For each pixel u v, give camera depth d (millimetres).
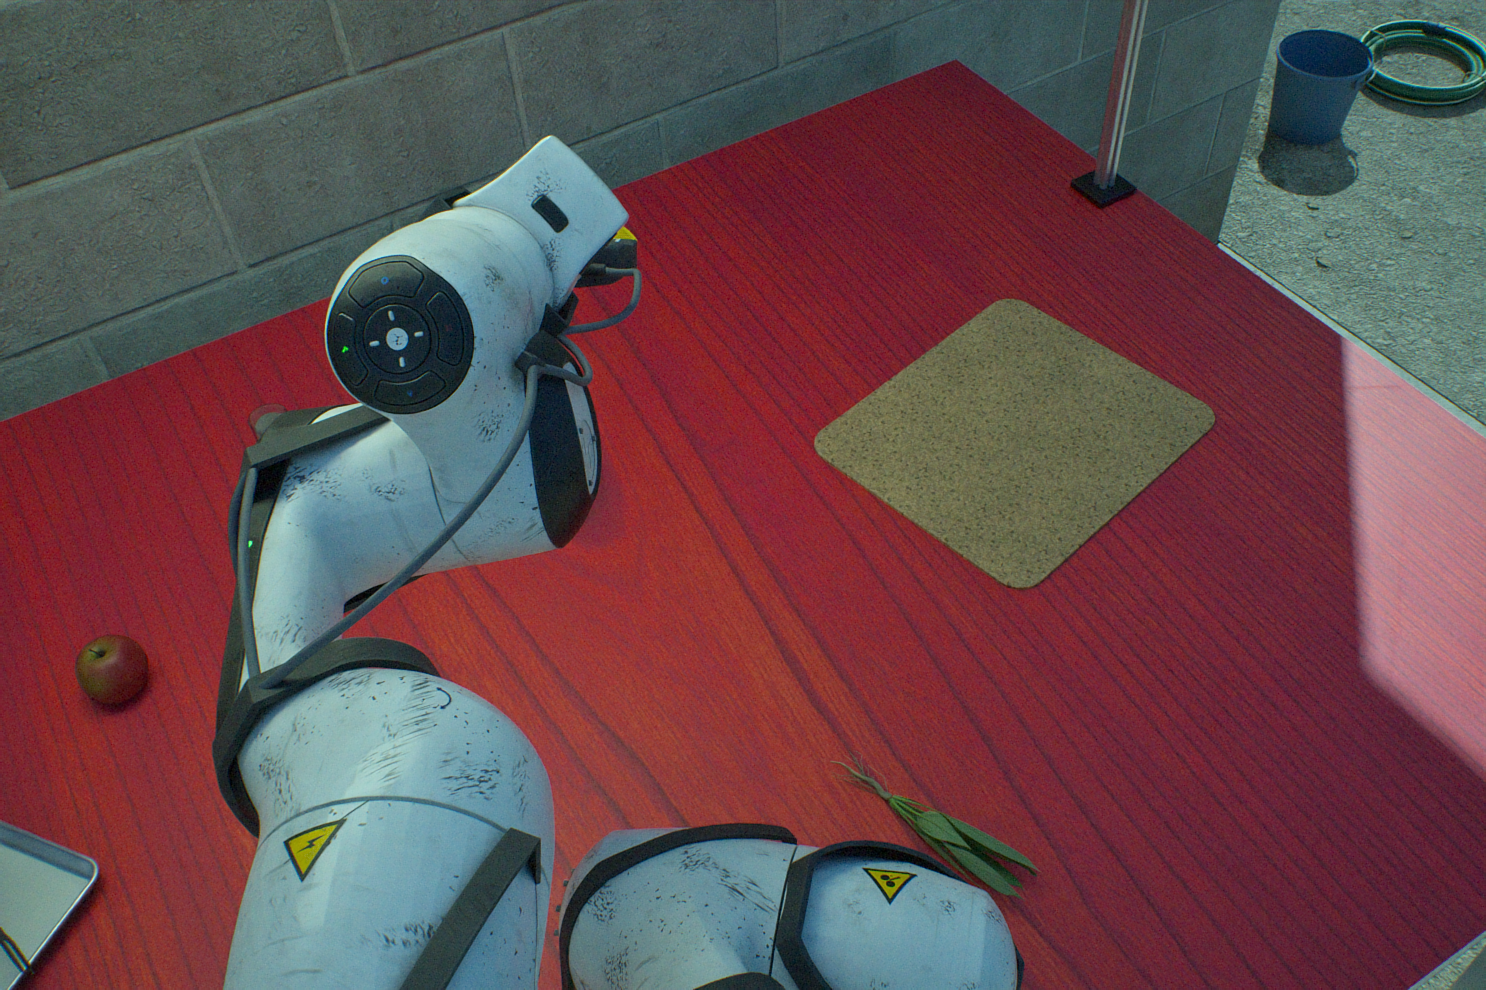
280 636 599
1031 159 1833
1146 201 1762
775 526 1415
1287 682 1263
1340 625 1304
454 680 1300
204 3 1472
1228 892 1128
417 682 531
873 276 1681
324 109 1624
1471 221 2945
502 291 652
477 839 480
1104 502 1414
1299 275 2847
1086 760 1216
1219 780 1198
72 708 1296
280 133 1612
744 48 1910
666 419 1527
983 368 1557
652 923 709
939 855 1160
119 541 1435
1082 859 1153
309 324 1660
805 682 1284
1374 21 3509
